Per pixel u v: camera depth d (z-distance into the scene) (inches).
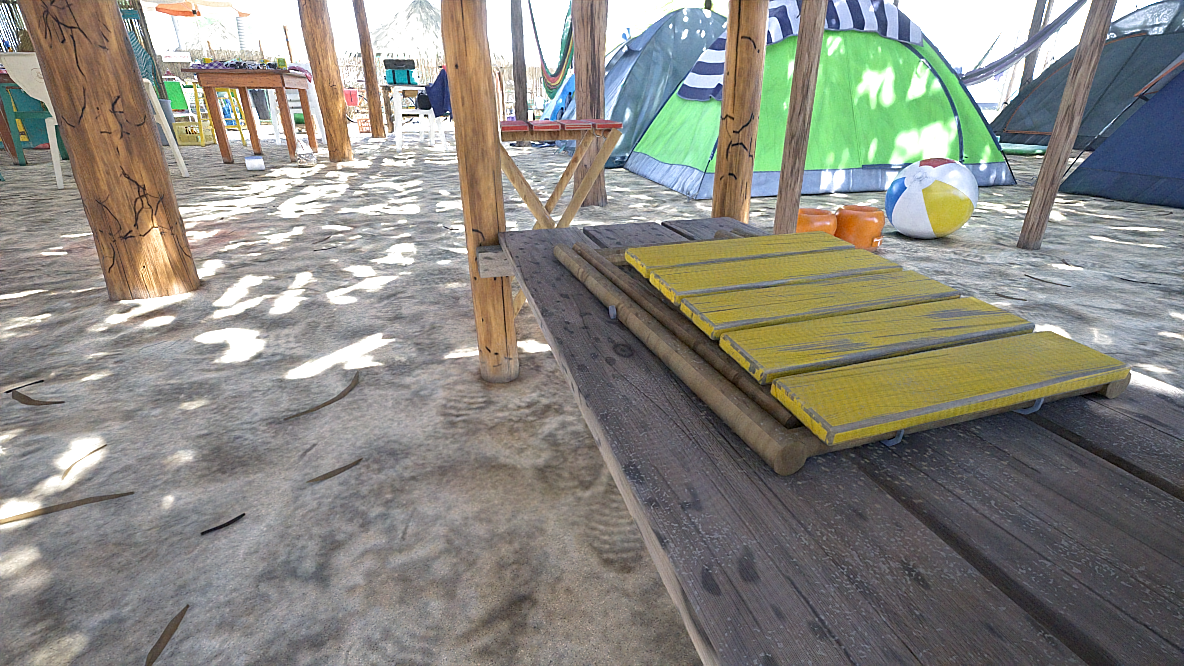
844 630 9.07
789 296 18.51
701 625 9.22
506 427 35.55
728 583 9.95
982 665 8.51
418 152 231.95
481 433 34.94
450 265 71.52
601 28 93.11
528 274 27.81
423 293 61.01
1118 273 66.05
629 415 15.28
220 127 187.50
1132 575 10.09
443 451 33.31
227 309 56.22
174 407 38.39
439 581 24.29
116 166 51.83
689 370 16.14
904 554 10.56
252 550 26.24
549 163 186.11
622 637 21.63
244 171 169.85
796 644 8.84
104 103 50.08
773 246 23.17
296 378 42.44
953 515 11.54
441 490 29.95
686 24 176.26
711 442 14.04
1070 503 11.87
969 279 63.73
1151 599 9.62
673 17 175.84
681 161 131.72
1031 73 295.07
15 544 26.52
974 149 129.40
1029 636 8.96
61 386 41.26
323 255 76.25
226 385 41.28
